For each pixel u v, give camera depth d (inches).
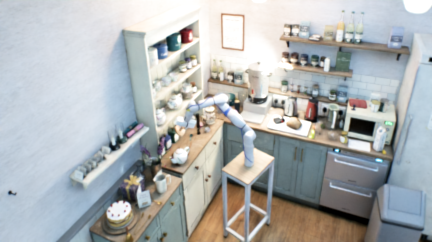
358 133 127.76
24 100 72.39
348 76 130.48
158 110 115.99
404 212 104.76
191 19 122.65
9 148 70.74
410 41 121.77
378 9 122.15
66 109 84.18
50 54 76.92
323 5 130.42
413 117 109.08
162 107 128.40
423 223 102.61
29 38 71.12
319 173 135.22
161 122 115.83
